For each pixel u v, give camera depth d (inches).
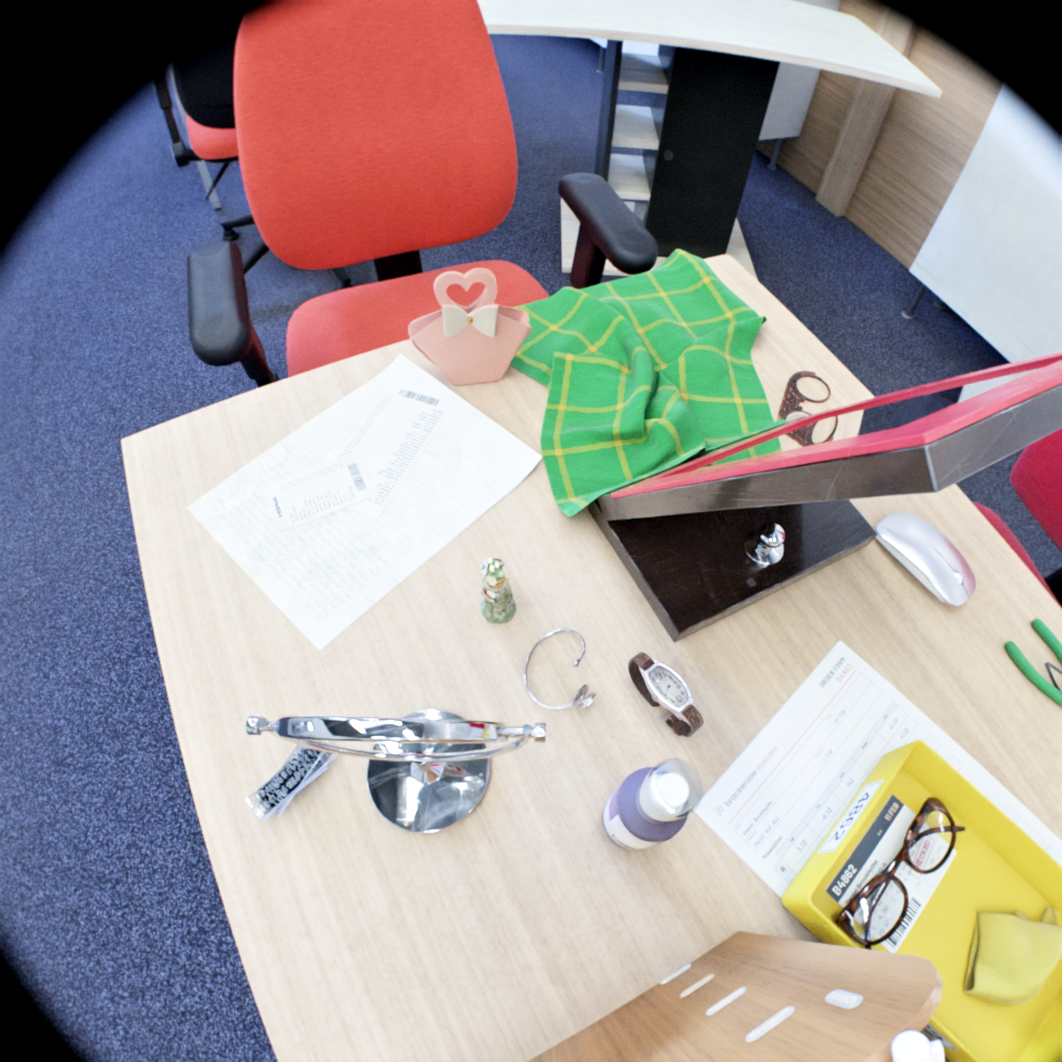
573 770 17.93
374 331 37.03
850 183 82.21
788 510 21.95
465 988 15.06
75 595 49.61
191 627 19.12
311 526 21.20
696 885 16.66
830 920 16.16
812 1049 7.43
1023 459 35.07
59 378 61.68
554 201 82.54
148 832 41.39
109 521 53.35
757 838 17.34
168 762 43.90
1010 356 63.82
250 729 12.92
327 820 16.76
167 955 37.71
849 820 16.57
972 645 20.87
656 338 26.81
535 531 21.78
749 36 48.59
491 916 15.94
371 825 16.80
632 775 14.53
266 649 18.98
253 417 23.41
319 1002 14.58
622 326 25.87
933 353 73.15
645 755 18.29
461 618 19.97
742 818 17.58
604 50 104.59
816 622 20.85
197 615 19.33
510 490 22.51
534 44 114.92
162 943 38.04
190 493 21.54
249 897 15.61
